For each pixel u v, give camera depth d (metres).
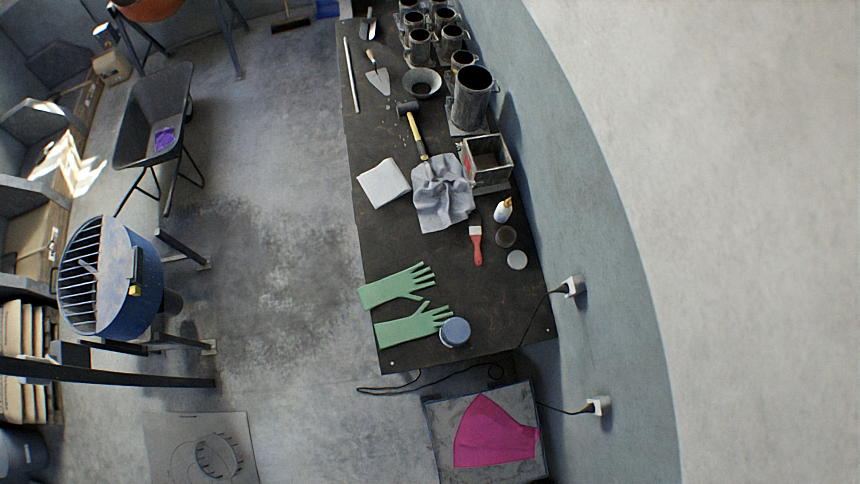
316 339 2.248
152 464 1.892
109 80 2.912
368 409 2.118
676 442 0.712
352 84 1.862
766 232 0.444
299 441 2.038
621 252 0.949
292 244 2.440
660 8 0.557
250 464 1.959
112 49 2.654
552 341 1.562
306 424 2.075
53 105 2.273
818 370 0.326
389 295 1.528
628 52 0.716
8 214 2.124
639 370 0.899
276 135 2.715
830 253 0.310
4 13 1.635
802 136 0.332
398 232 1.619
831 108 0.266
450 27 1.791
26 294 1.925
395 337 1.475
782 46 0.317
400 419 2.101
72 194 2.549
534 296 1.536
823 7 0.219
